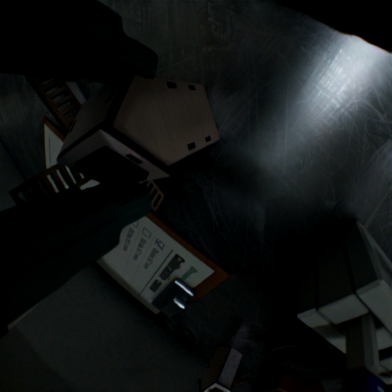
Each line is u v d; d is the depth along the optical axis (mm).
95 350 249
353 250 82
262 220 132
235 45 89
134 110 59
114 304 322
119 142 51
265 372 251
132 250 231
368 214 91
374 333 58
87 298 303
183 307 209
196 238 172
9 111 286
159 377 262
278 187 116
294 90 86
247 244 148
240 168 123
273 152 108
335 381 180
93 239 51
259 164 116
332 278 83
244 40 85
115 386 221
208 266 176
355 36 57
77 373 209
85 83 153
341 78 71
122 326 301
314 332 144
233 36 86
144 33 107
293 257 132
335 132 85
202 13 86
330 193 100
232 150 120
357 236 86
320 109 84
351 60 64
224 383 202
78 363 221
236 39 87
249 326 200
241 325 206
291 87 86
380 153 75
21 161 347
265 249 141
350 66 66
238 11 77
